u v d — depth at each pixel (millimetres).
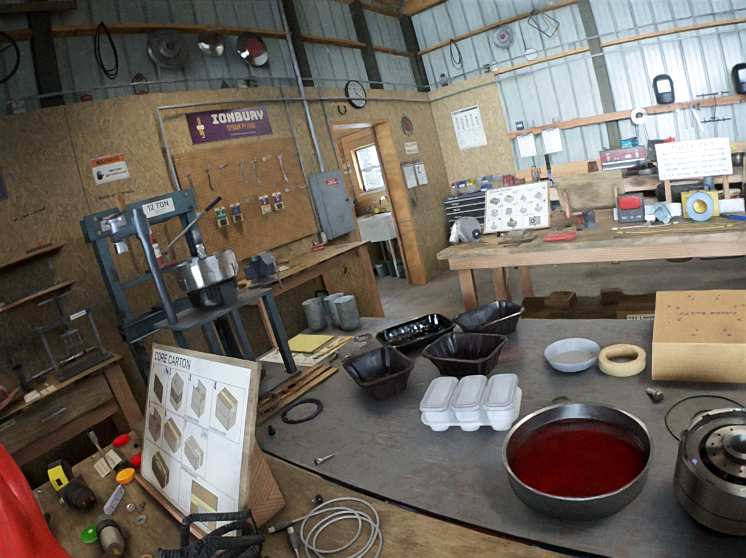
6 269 1829
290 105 3497
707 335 655
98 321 2278
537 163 4946
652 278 3379
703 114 3509
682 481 413
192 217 2420
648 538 415
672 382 693
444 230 5556
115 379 1875
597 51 3874
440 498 609
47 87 1953
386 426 849
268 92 3301
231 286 1104
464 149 5338
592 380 794
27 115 1855
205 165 2849
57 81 1998
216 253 1211
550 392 802
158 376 823
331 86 4091
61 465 818
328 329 1569
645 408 654
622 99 4008
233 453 592
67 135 2070
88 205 2218
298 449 839
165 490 730
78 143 2132
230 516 522
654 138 3958
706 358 641
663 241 1629
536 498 511
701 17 3082
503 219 2555
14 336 1863
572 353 918
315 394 1072
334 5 4107
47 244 1913
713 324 682
